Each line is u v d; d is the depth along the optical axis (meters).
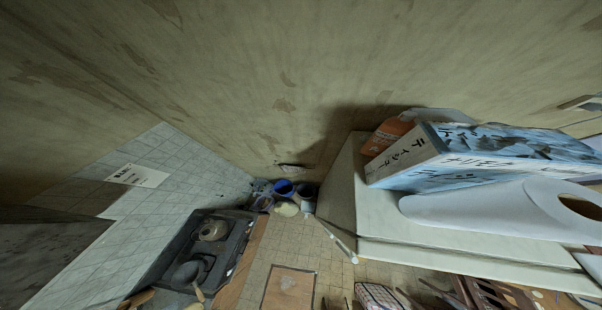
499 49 0.277
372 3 0.242
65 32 0.364
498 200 0.164
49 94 0.429
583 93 0.333
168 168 0.821
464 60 0.303
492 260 0.273
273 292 1.304
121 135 0.601
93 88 0.507
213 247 0.956
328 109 0.500
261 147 0.916
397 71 0.344
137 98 0.593
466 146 0.169
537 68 0.299
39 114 0.420
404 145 0.245
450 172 0.211
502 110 0.407
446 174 0.221
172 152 0.826
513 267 0.263
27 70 0.392
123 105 0.590
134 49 0.383
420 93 0.391
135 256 0.743
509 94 0.360
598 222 0.125
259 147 0.920
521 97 0.363
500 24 0.245
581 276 0.255
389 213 0.330
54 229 0.298
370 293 1.158
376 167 0.343
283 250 1.535
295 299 1.272
